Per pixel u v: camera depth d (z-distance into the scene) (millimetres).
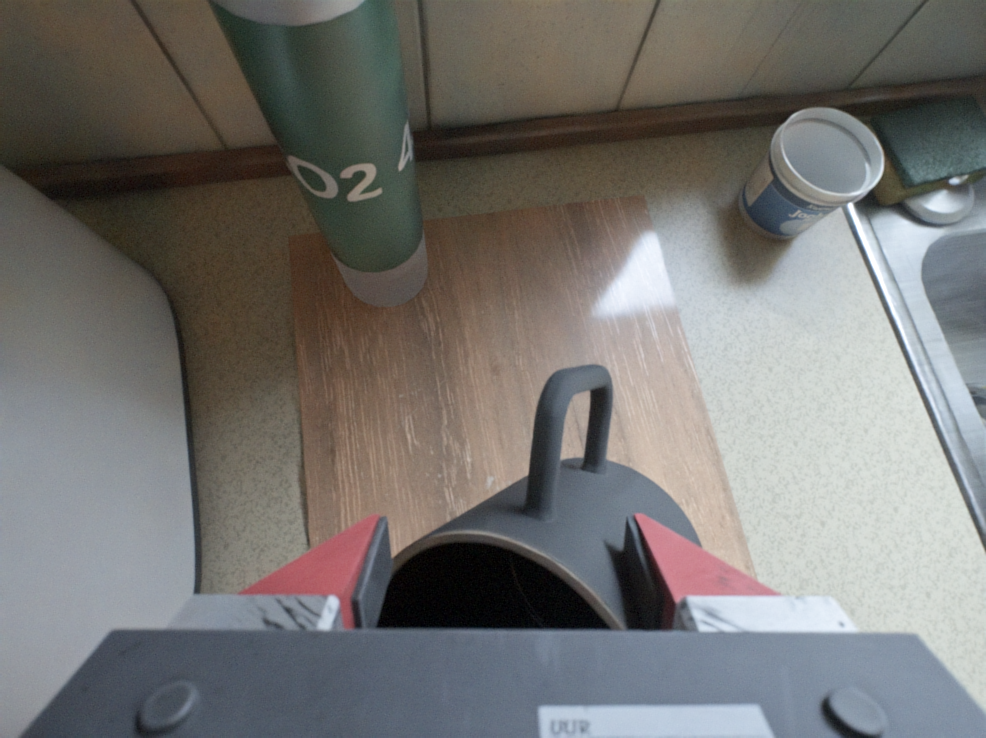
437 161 405
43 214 240
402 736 61
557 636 74
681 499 338
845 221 414
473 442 339
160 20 279
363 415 340
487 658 71
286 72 168
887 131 397
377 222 257
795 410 364
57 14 267
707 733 61
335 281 366
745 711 63
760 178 373
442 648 72
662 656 71
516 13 311
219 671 70
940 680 67
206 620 90
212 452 330
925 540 344
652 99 402
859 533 342
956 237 419
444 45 324
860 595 331
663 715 63
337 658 71
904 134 398
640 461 343
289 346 353
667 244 397
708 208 409
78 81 304
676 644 72
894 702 64
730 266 395
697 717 63
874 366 378
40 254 227
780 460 353
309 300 361
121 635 75
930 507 350
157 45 291
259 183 389
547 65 353
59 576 199
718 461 347
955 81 437
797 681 67
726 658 70
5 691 174
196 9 276
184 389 326
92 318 251
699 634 74
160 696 64
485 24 315
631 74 374
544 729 62
